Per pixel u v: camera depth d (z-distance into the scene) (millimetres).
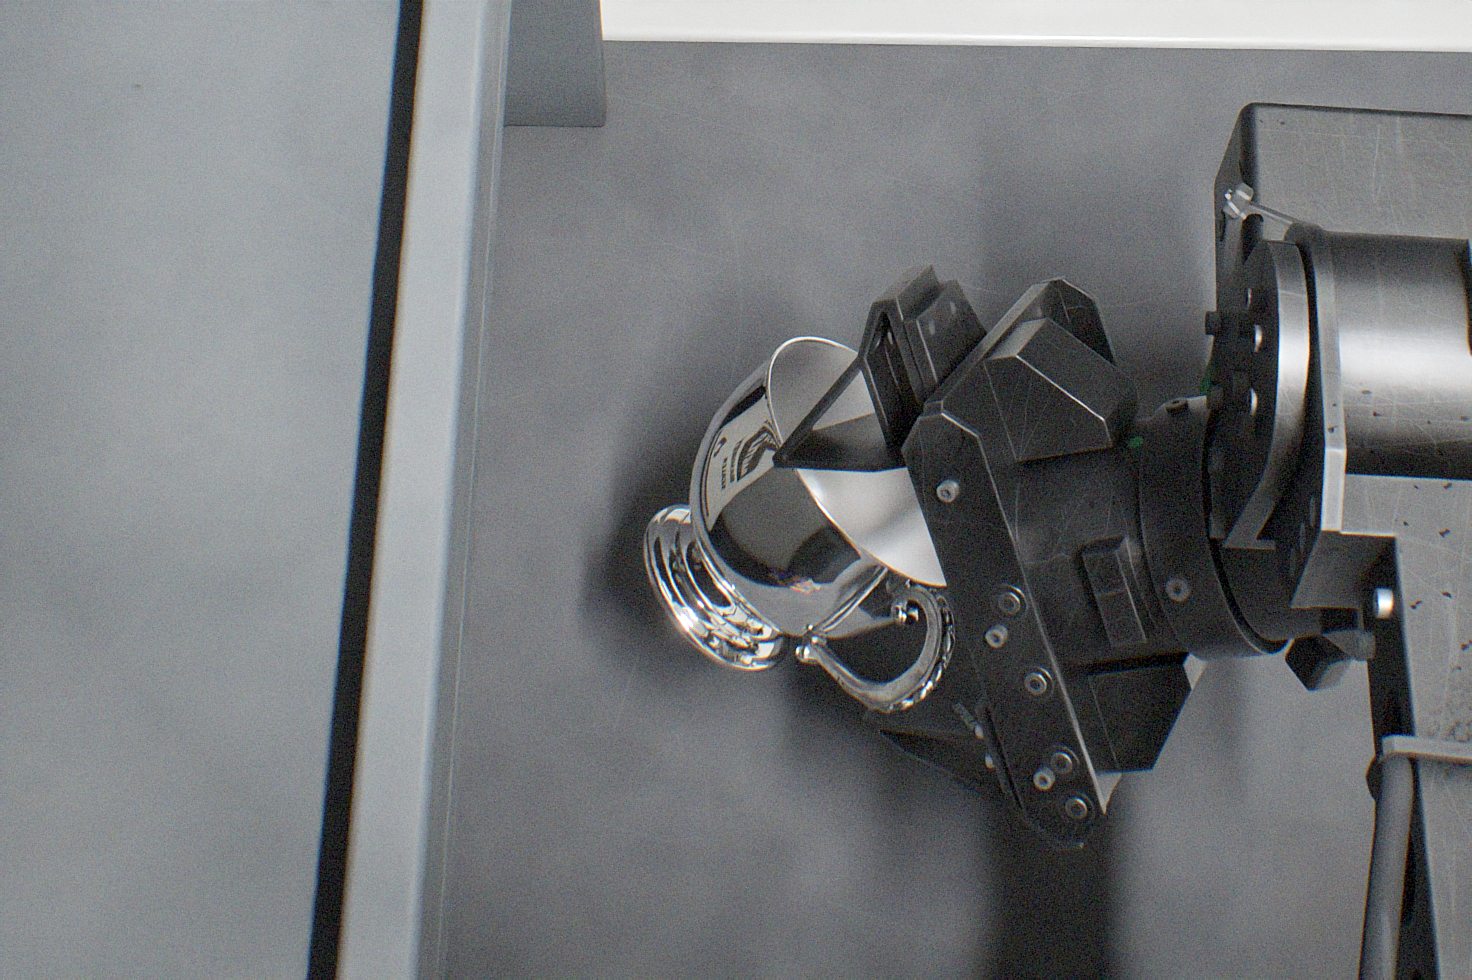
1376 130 643
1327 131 642
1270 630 629
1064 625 643
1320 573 534
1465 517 524
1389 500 525
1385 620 523
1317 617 621
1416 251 552
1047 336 659
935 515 628
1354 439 536
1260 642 634
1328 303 537
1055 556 639
